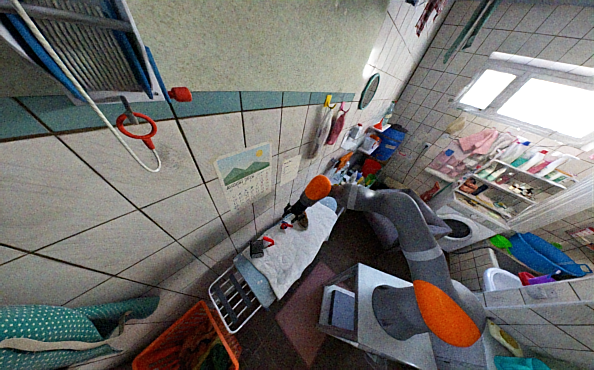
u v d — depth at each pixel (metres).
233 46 0.280
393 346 0.616
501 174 1.618
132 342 0.581
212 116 0.329
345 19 0.452
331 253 1.742
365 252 1.829
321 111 0.673
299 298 1.341
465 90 1.515
